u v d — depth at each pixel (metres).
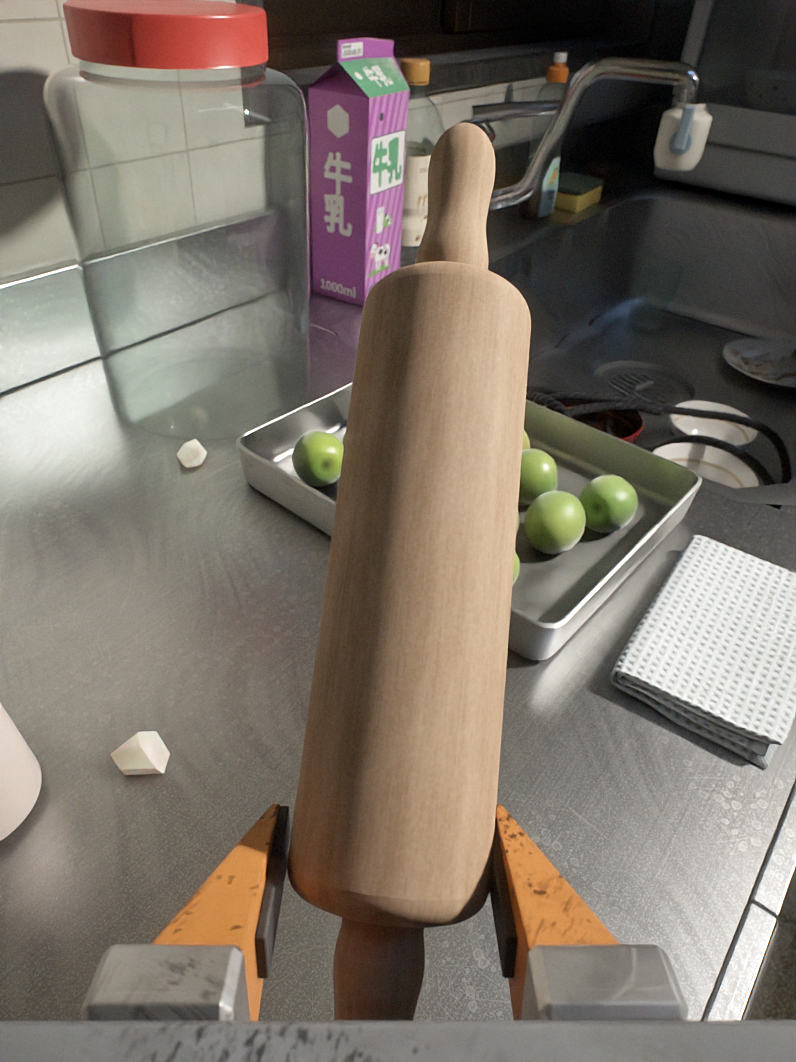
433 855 0.133
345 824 0.135
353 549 0.152
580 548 0.476
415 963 0.141
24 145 0.547
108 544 0.464
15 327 0.587
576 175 1.141
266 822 0.150
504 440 0.158
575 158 1.215
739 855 0.323
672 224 1.210
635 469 0.525
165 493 0.508
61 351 0.627
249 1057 0.090
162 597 0.429
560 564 0.463
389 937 0.140
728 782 0.351
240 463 0.541
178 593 0.433
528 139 1.079
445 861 0.134
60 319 0.614
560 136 0.835
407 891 0.130
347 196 0.717
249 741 0.356
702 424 0.931
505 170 1.061
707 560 0.456
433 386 0.154
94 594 0.429
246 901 0.127
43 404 0.593
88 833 0.317
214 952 0.111
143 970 0.108
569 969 0.109
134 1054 0.090
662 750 0.363
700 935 0.296
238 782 0.339
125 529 0.476
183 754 0.349
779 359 1.143
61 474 0.519
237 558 0.459
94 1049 0.090
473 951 0.287
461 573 0.146
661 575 0.466
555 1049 0.091
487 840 0.143
